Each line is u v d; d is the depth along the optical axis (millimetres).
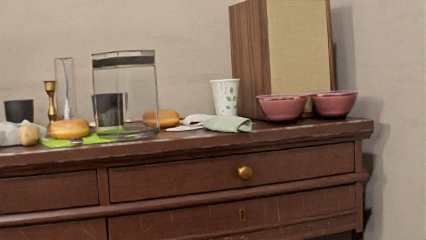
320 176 1381
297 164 1336
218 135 1236
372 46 1441
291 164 1331
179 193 1249
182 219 1254
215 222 1280
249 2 1475
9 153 1097
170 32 1695
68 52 1603
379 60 1418
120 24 1646
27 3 1553
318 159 1354
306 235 1350
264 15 1406
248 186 1320
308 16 1446
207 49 1736
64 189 1167
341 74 1604
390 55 1370
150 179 1226
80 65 1617
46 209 1158
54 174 1158
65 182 1167
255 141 1264
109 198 1199
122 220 1211
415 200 1316
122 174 1205
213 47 1742
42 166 1129
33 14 1562
